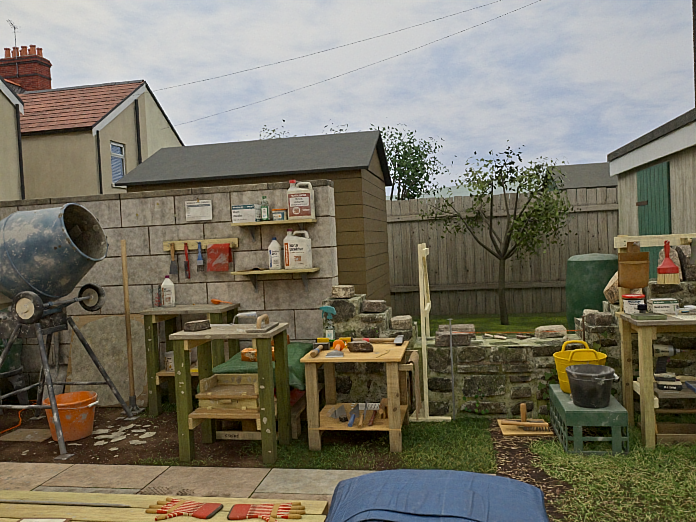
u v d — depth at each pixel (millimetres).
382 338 3710
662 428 3300
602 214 8009
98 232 3963
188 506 2051
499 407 3759
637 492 2637
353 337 3942
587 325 3705
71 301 3903
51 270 3625
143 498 2162
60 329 3928
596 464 2959
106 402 4510
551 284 8130
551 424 3601
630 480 2770
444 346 3850
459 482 1862
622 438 3035
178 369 3270
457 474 1943
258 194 4446
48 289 3690
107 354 4606
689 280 3639
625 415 3028
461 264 8373
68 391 4593
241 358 3788
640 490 2637
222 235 4509
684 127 4175
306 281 4400
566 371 3179
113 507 2099
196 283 4566
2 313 3732
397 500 1751
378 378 3920
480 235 8310
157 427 3955
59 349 4800
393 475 1956
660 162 4868
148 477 3087
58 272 3653
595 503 2557
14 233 3584
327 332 3687
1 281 3584
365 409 3534
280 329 3344
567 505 2548
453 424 3709
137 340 4588
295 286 4422
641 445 3101
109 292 4700
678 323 3036
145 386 4484
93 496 2201
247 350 3844
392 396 3268
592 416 3058
